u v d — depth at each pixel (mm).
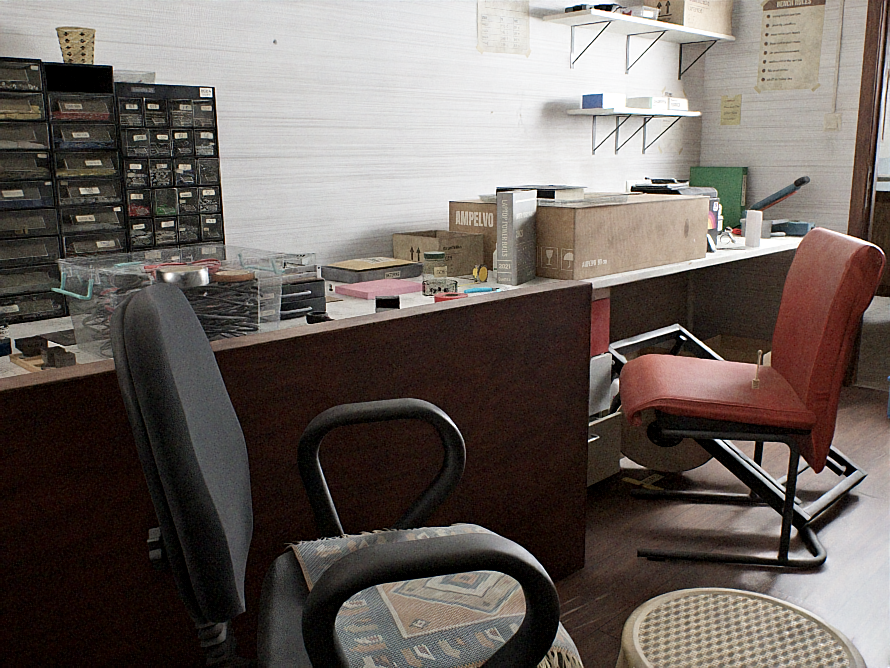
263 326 1856
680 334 3126
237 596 1037
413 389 1744
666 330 3077
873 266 2022
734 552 2357
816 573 2233
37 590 1271
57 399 1248
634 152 3905
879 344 4835
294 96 2559
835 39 3770
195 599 1014
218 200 2244
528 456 2041
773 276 4161
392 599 1258
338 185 2727
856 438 3271
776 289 4160
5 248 2037
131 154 2029
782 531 2242
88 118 1971
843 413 3582
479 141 3161
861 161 3763
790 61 3928
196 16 2298
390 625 1191
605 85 3668
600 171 3737
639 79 3846
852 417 3527
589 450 2671
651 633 1107
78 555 1307
